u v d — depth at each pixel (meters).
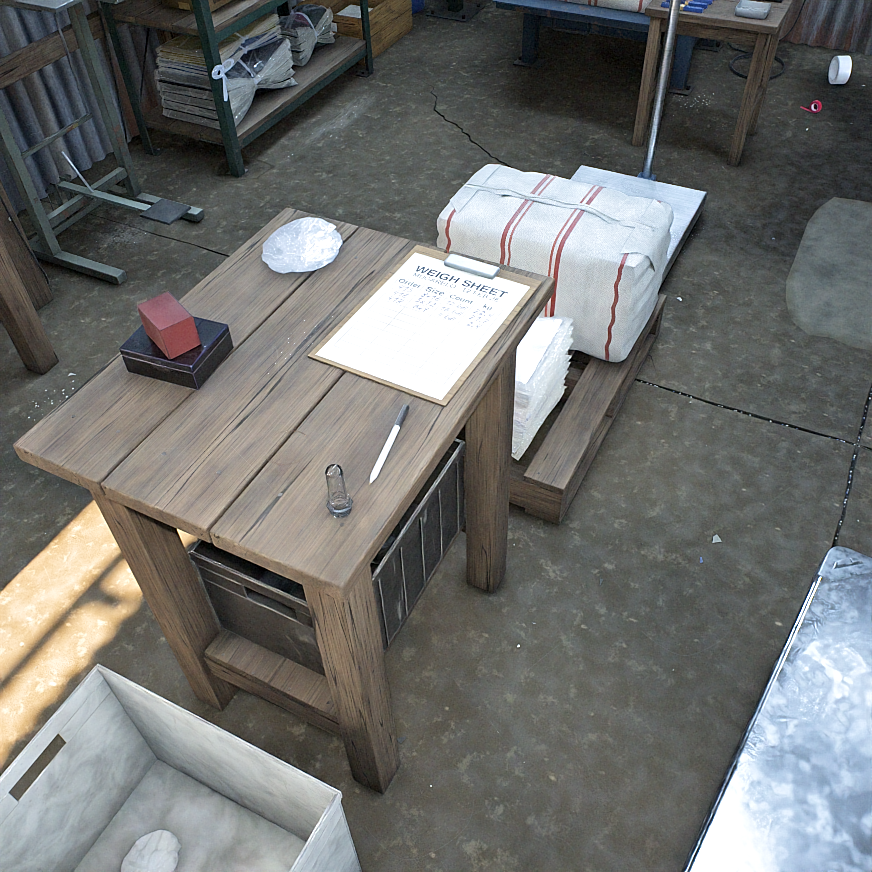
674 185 2.859
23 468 2.159
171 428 1.139
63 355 2.462
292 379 1.199
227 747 1.319
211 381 1.201
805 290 2.571
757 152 3.154
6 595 1.895
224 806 1.558
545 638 1.782
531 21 3.599
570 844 1.499
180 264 2.762
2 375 2.409
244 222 2.925
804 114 3.349
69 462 1.101
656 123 2.791
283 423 1.139
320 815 1.336
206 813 1.550
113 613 1.854
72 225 2.943
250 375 1.208
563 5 3.092
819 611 1.409
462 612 1.831
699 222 2.844
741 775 1.227
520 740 1.631
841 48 3.757
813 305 2.520
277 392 1.182
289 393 1.179
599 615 1.816
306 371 1.210
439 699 1.694
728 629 1.784
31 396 2.345
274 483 1.066
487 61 3.778
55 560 1.957
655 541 1.946
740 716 1.652
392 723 1.463
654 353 2.394
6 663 1.778
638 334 2.193
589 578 1.881
